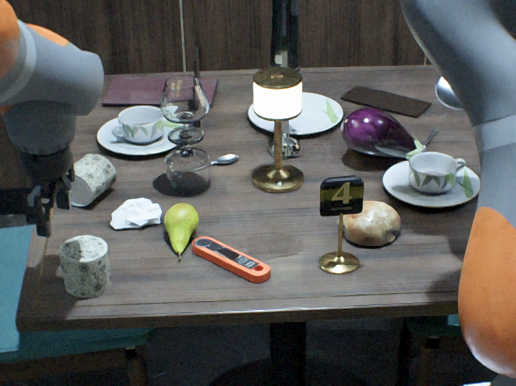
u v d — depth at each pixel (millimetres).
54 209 1968
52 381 2624
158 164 2101
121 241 1884
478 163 2108
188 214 1855
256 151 2143
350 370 2667
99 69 1528
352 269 1809
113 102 2294
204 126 2228
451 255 1852
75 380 2629
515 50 1196
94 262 1712
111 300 1745
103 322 1718
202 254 1840
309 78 2414
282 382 2414
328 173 2074
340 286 1779
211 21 2893
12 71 1291
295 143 2122
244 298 1752
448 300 1748
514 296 1147
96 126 2229
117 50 2926
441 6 1198
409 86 2384
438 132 2210
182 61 2963
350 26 2933
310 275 1804
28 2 2813
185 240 1850
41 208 1641
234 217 1947
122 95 2321
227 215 1953
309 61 2993
